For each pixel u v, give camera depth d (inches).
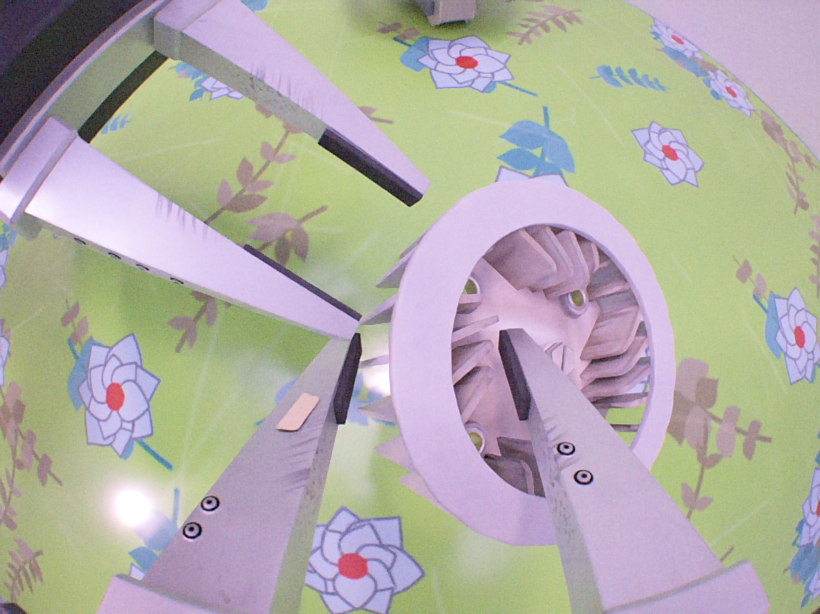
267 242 9.02
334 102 3.86
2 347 8.22
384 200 9.30
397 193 4.32
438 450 3.62
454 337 4.04
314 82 3.77
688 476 7.00
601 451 2.53
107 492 7.03
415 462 3.53
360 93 10.53
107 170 2.67
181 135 10.36
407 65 10.92
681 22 11.76
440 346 3.85
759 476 6.74
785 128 10.80
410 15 11.95
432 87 10.56
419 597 6.48
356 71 10.88
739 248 8.82
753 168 9.85
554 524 2.41
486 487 3.70
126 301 8.63
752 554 5.99
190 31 3.09
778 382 7.51
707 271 8.60
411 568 6.71
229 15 3.32
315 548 6.85
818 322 7.98
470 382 4.29
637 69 11.16
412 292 3.87
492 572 6.62
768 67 9.73
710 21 10.52
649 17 12.70
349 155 4.02
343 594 6.51
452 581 6.59
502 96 10.43
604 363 5.43
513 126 10.03
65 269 9.02
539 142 9.85
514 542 3.67
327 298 3.63
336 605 6.41
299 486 2.39
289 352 8.18
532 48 11.28
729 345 7.94
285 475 2.48
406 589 6.55
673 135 10.11
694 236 8.93
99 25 2.31
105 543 6.55
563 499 2.29
